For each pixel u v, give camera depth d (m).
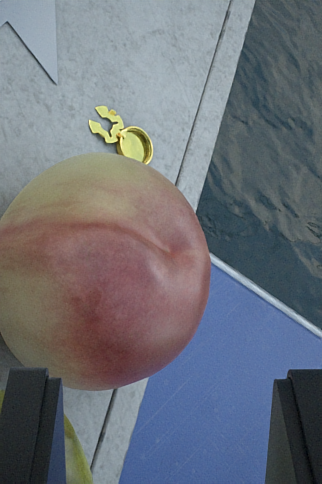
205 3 0.492
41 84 0.415
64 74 0.424
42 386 0.136
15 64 0.408
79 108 0.426
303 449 0.125
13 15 0.411
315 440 0.125
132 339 0.331
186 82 0.471
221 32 0.496
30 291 0.329
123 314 0.326
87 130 0.426
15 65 0.408
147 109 0.451
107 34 0.445
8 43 0.408
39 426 0.129
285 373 0.646
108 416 0.402
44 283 0.326
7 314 0.339
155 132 0.451
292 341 0.657
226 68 0.491
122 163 0.354
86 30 0.437
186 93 0.469
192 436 0.585
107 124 0.434
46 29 0.421
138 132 0.441
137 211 0.340
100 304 0.324
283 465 0.131
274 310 0.653
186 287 0.344
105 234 0.327
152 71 0.458
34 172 0.403
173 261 0.344
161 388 0.577
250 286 0.654
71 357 0.333
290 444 0.126
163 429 0.572
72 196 0.339
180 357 0.592
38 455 0.123
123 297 0.325
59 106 0.419
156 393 0.574
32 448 0.123
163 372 0.581
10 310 0.336
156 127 0.452
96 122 0.429
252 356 0.630
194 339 0.602
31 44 0.414
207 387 0.600
